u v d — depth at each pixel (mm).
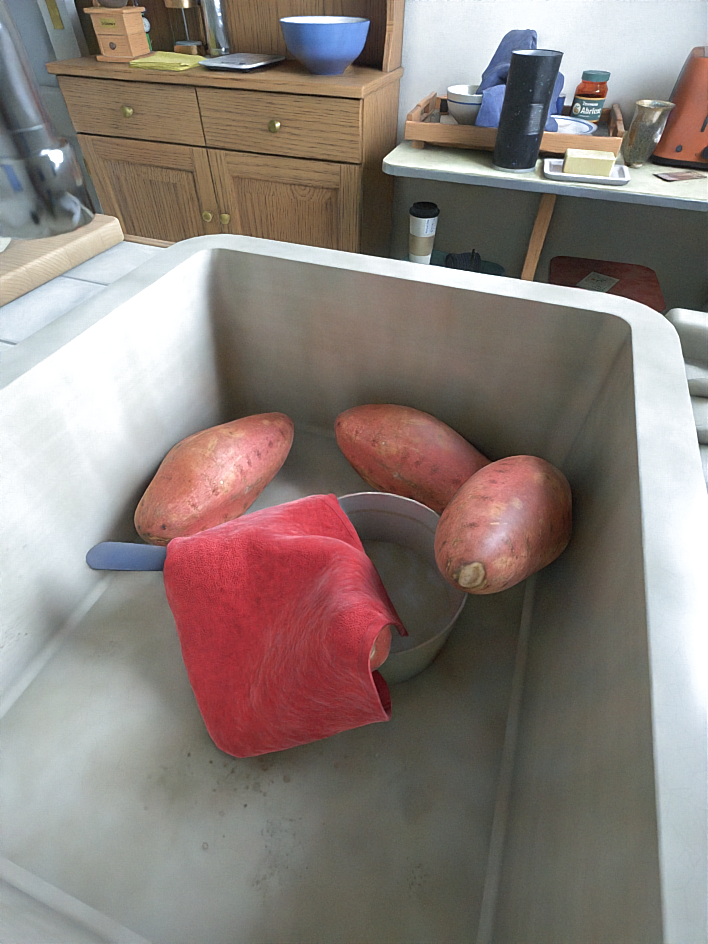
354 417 454
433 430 430
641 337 338
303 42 1210
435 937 268
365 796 313
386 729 341
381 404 461
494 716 347
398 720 343
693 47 1202
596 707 217
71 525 371
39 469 332
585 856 187
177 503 385
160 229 1683
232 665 331
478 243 1696
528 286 390
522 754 309
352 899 279
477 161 1141
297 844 296
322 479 504
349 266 414
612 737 193
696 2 1151
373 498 405
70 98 1470
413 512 404
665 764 158
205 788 316
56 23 1534
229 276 458
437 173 1104
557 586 343
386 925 271
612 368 369
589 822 192
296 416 555
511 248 1670
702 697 173
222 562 336
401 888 282
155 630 390
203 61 1331
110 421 383
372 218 1523
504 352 414
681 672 179
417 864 290
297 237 1527
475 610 403
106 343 361
